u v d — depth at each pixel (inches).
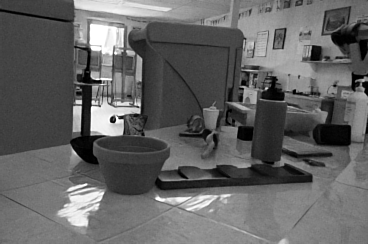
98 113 260.71
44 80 58.61
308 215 27.19
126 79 378.83
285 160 43.96
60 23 59.09
